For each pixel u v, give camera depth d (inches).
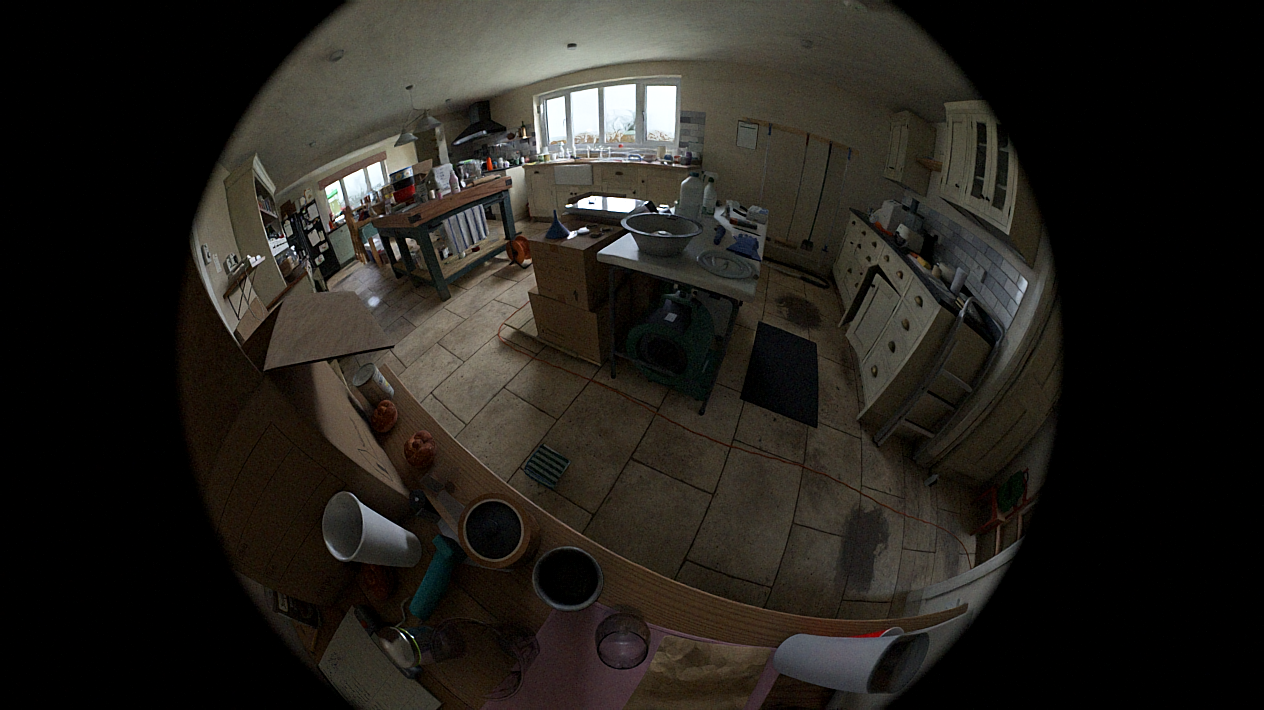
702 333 48.57
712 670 5.77
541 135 128.81
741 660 5.91
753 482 41.18
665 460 45.57
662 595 9.43
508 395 56.08
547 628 7.97
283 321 6.30
